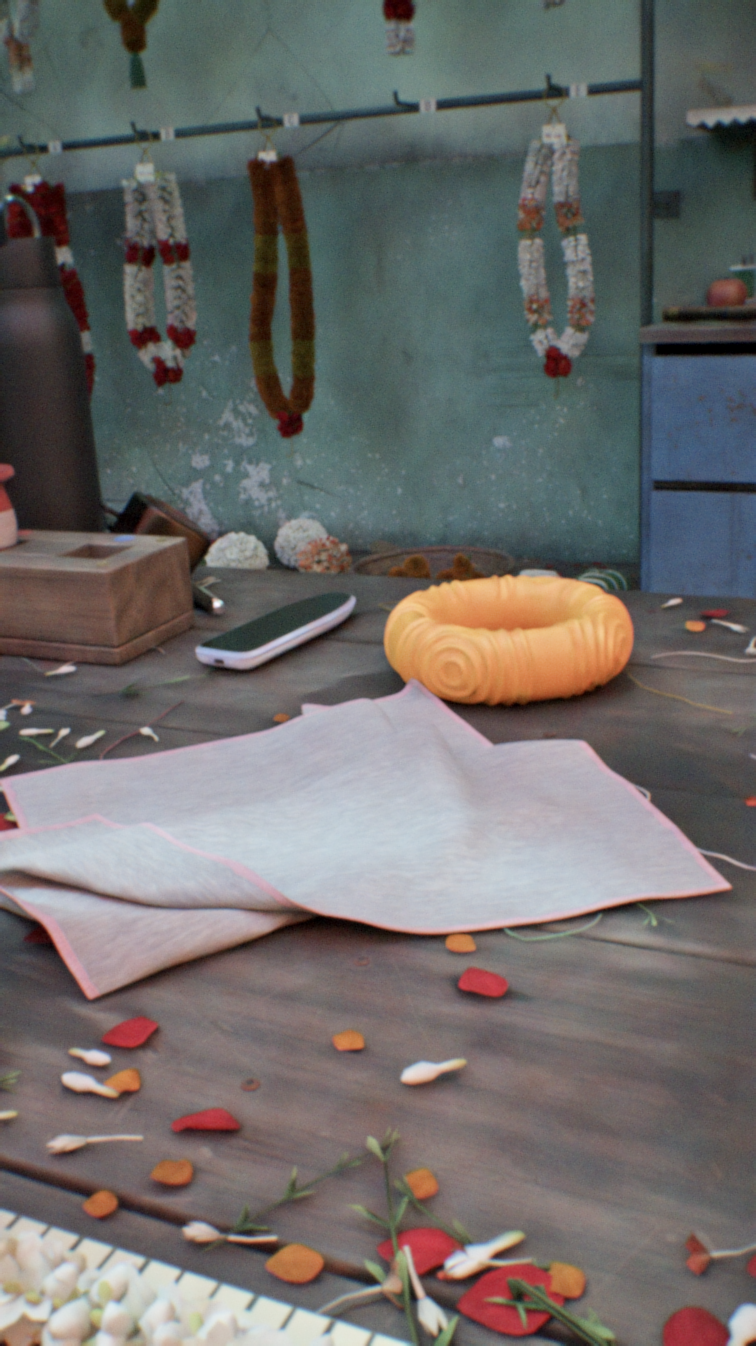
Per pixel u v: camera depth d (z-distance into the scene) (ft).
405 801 1.776
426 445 9.388
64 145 9.184
